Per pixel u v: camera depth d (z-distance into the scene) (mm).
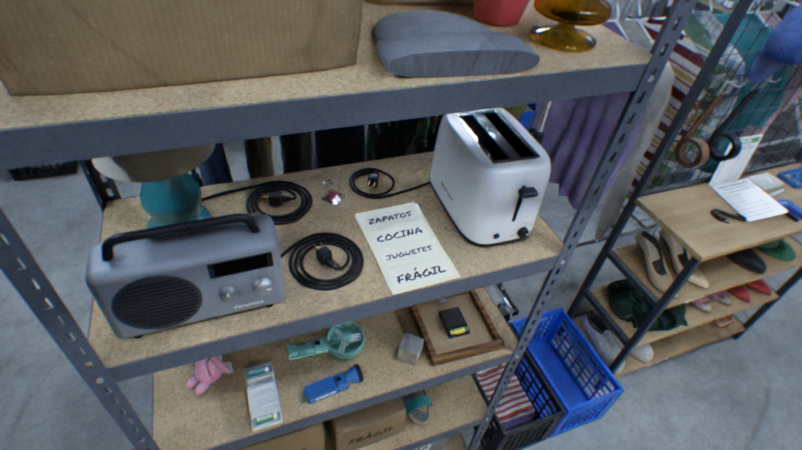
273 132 543
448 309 1274
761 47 1767
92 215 2661
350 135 1244
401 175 1127
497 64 603
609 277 2616
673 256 1807
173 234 709
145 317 713
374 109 571
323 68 580
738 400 2114
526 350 1922
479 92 611
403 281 877
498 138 926
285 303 824
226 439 1006
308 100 532
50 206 2688
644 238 1832
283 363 1148
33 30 444
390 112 583
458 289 917
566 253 969
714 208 1685
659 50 673
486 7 732
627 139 786
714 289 1770
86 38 463
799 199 1768
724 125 1568
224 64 529
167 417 1031
